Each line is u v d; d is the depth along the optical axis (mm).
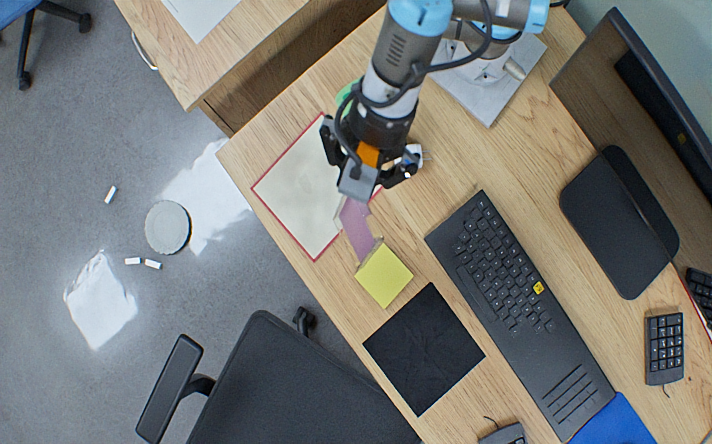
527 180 1167
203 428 1400
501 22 696
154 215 1877
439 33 626
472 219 1145
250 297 1878
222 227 1893
